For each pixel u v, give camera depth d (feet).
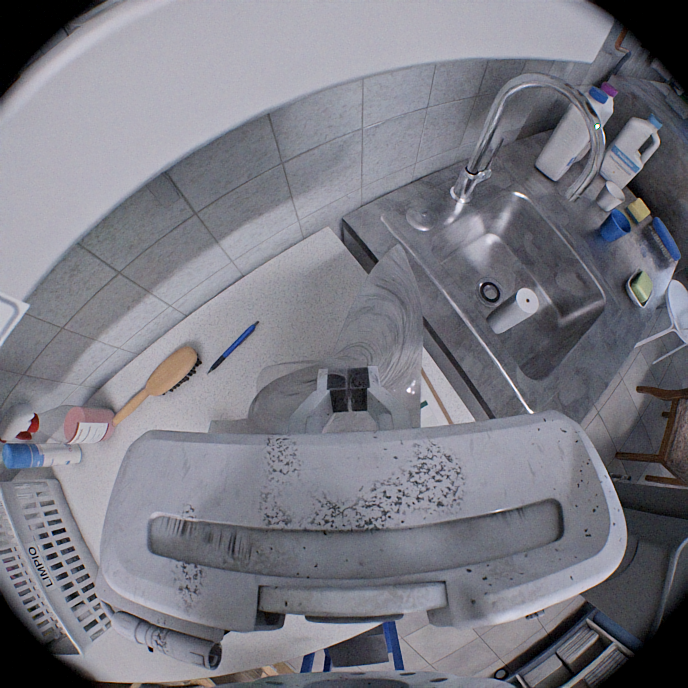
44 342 1.055
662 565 1.199
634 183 1.956
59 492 1.411
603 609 1.771
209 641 0.180
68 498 1.444
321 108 1.061
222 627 0.171
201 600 0.186
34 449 1.107
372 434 0.342
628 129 1.360
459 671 3.011
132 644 1.126
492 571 0.191
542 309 2.240
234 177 1.161
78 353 1.327
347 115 1.171
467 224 1.997
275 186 1.367
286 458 0.319
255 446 0.333
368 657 2.497
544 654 2.560
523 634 3.128
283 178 1.348
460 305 1.675
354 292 1.730
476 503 0.256
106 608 0.181
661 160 1.457
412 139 1.572
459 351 1.622
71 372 1.387
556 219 1.823
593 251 1.765
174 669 1.087
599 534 0.179
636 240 1.795
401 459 0.309
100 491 1.468
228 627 0.171
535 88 1.496
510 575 0.177
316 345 1.662
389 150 1.574
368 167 1.629
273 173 1.279
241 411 1.587
